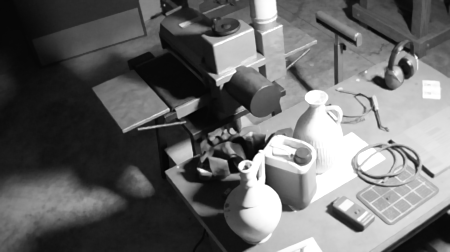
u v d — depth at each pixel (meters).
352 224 1.740
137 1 4.291
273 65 2.418
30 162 3.500
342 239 1.701
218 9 4.377
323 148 1.809
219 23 2.269
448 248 2.402
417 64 2.219
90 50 4.401
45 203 3.201
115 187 3.232
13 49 4.679
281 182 1.772
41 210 3.161
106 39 4.393
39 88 4.146
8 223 3.111
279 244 1.720
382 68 2.343
